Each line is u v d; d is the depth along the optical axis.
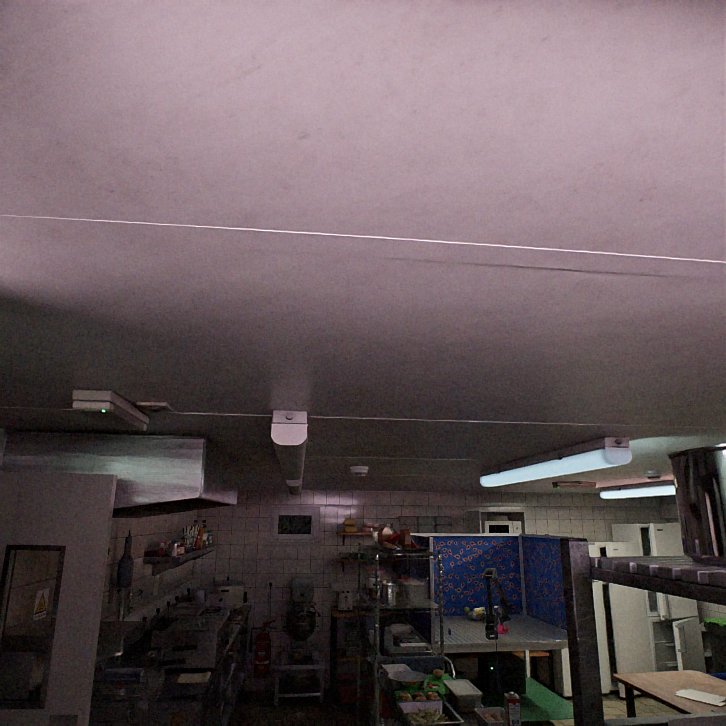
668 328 0.940
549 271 0.729
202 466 2.140
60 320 0.925
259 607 6.039
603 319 0.901
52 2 0.347
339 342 1.032
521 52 0.385
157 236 0.644
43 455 2.082
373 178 0.533
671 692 3.097
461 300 0.829
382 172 0.523
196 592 5.313
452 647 4.409
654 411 1.663
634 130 0.461
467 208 0.583
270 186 0.547
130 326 0.953
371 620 4.558
